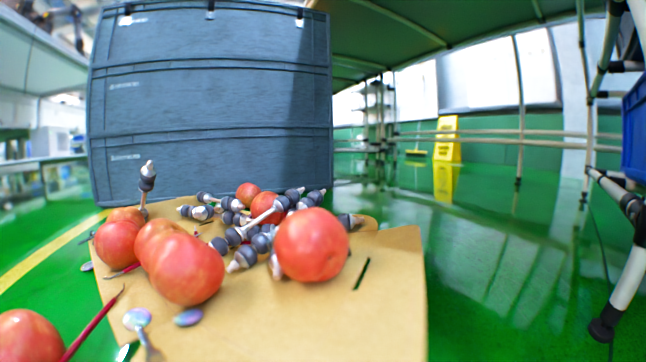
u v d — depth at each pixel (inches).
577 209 13.43
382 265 7.61
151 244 7.31
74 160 41.77
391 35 38.98
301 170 30.98
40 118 32.38
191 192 25.14
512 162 63.61
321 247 6.64
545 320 4.13
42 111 32.93
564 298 4.51
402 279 6.06
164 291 5.36
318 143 31.43
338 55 51.27
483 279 8.40
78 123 59.48
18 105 22.55
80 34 25.92
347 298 6.04
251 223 12.94
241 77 25.56
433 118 107.32
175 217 17.42
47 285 4.94
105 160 19.30
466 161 84.22
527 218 14.79
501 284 7.53
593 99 10.82
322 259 6.63
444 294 8.10
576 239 8.37
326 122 31.07
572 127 32.06
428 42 39.50
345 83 80.45
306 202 13.88
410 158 101.47
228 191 27.17
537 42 41.51
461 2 22.57
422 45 41.57
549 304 4.77
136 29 18.20
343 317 5.08
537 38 40.89
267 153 28.62
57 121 44.76
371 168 60.50
